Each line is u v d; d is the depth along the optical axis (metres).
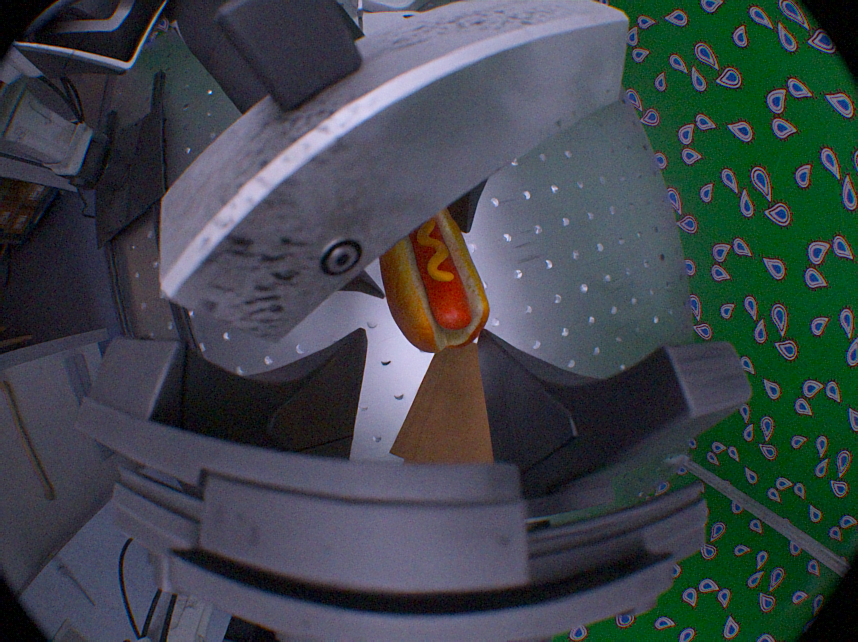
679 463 0.517
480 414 0.426
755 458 0.291
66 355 0.706
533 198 0.403
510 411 0.095
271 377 0.069
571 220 0.413
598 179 0.411
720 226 0.332
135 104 0.294
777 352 0.251
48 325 0.944
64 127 0.103
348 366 0.113
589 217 0.427
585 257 0.422
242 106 0.077
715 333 0.407
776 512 0.191
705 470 0.445
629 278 0.436
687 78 0.245
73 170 0.156
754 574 0.134
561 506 0.061
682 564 0.286
